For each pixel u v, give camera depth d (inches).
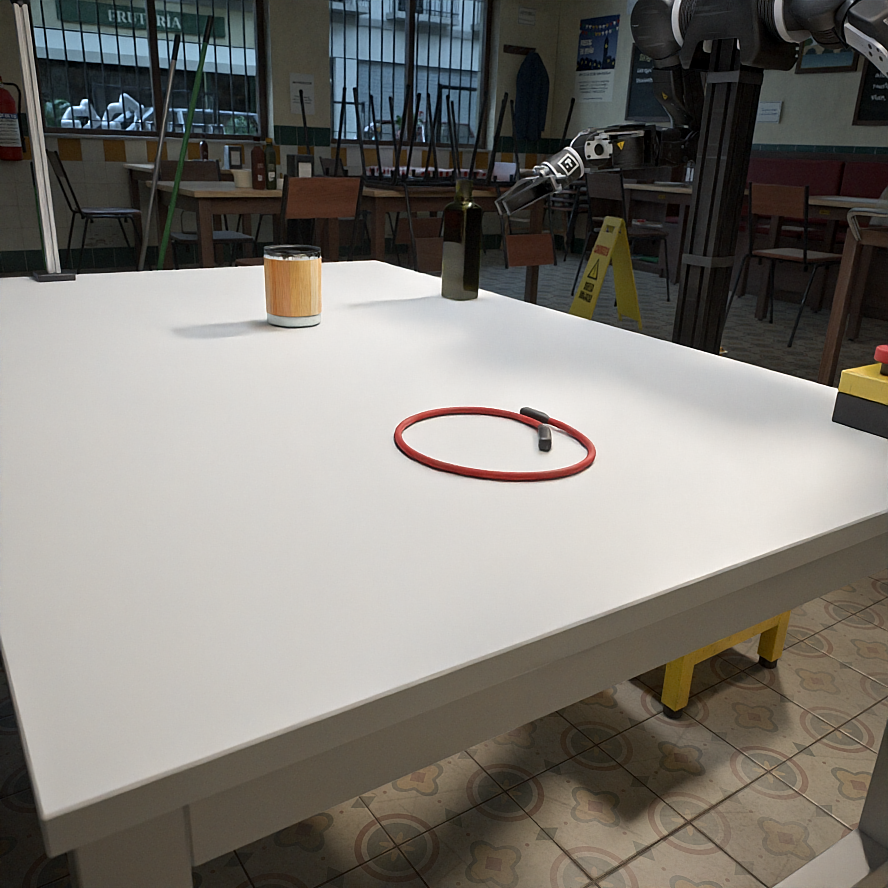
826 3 43.82
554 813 49.20
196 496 23.62
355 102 155.91
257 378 35.37
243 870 44.56
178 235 167.15
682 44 52.97
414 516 22.90
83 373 35.10
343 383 35.14
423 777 51.59
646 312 203.86
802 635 68.55
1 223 219.84
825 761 54.32
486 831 47.71
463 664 16.50
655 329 184.71
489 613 18.29
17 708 14.75
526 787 51.11
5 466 25.18
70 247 231.22
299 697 15.30
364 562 20.29
